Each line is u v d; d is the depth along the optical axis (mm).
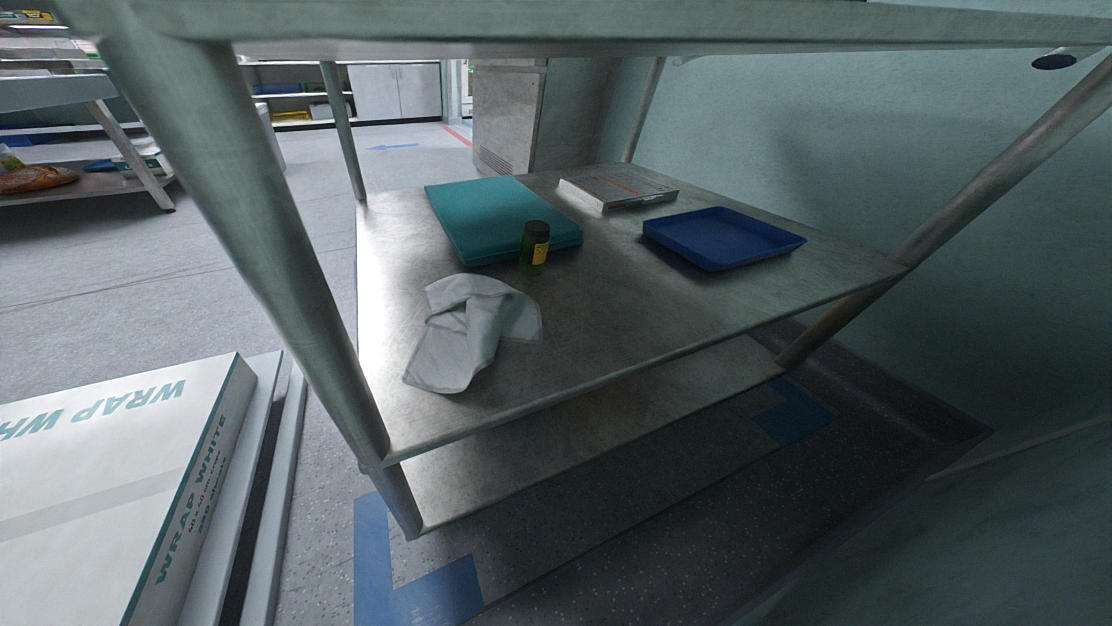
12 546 309
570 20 83
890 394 569
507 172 1384
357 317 329
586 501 465
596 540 427
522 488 400
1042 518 210
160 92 65
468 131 2941
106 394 451
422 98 3212
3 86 208
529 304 334
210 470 403
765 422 561
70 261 1063
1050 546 181
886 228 536
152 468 367
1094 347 392
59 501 340
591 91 1081
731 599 372
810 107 598
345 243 1143
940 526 276
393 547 424
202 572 349
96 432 404
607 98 1081
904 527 316
